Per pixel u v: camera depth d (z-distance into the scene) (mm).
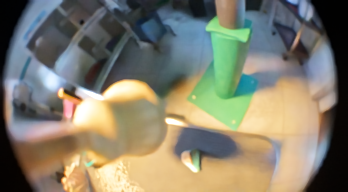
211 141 121
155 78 1048
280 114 453
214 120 679
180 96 861
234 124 597
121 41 1452
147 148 82
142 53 1336
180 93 872
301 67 402
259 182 64
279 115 456
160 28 1031
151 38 1048
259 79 628
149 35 1006
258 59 681
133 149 61
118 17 926
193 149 121
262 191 52
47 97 811
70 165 227
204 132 130
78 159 210
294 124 349
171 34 1270
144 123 73
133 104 74
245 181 75
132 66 1305
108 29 1584
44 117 699
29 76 445
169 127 153
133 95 83
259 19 810
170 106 861
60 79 1025
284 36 474
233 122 597
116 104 59
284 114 432
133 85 95
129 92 85
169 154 135
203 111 738
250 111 586
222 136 118
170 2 1532
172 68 1013
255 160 83
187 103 813
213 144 119
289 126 374
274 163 65
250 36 222
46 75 762
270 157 73
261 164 76
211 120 688
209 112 704
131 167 146
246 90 641
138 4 852
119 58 1581
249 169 82
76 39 792
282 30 496
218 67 425
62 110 1086
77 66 903
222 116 654
